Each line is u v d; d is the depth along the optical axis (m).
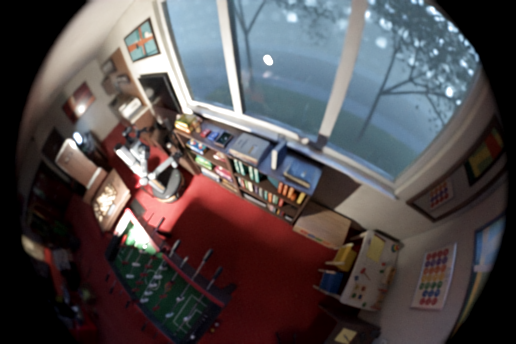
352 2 0.264
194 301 0.948
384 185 1.025
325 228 1.614
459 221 0.474
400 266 1.091
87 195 1.558
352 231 1.899
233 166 1.531
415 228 1.039
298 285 1.633
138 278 0.990
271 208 1.988
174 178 2.165
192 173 2.509
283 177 1.180
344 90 0.707
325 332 1.222
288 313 1.441
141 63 1.239
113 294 1.301
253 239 1.967
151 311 0.828
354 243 1.842
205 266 1.781
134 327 1.052
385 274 1.129
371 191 1.130
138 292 0.910
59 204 1.712
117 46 1.020
